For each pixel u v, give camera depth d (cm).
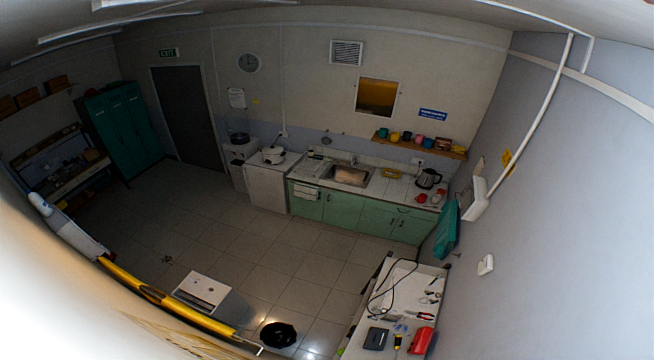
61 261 39.6
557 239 57.7
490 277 89.5
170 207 315.4
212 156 361.6
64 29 64.4
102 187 312.1
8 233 20.4
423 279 139.7
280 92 243.6
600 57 42.7
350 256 266.1
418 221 237.7
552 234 61.5
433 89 189.8
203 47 227.6
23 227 34.2
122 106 292.1
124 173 336.9
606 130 44.8
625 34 21.8
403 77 191.7
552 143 77.0
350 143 261.8
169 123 341.9
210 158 367.1
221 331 86.4
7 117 147.0
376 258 264.1
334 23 172.1
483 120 187.3
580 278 39.6
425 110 206.2
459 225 166.9
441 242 162.4
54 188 221.6
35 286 14.1
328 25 174.9
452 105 193.6
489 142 159.7
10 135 169.7
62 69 205.0
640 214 27.5
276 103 255.3
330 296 224.0
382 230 267.1
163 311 95.8
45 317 9.8
